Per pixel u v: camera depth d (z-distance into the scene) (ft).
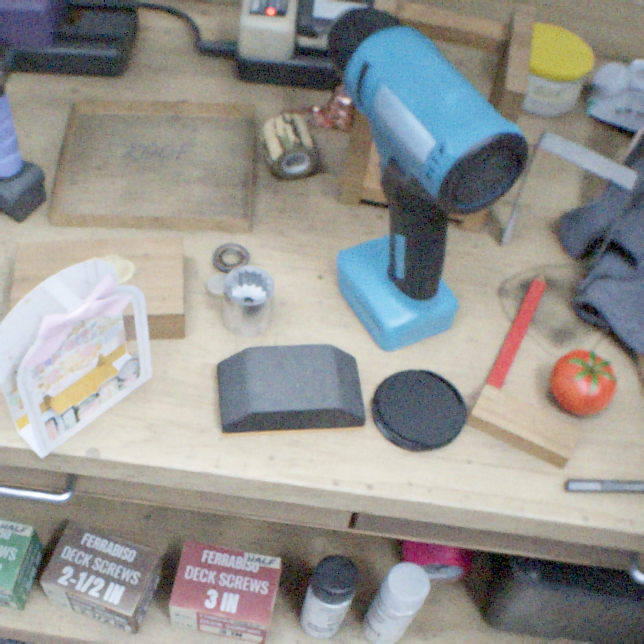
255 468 2.426
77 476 2.830
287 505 2.838
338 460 2.429
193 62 3.160
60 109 3.068
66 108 3.069
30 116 3.058
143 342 2.391
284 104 3.045
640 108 2.861
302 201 2.837
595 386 2.344
